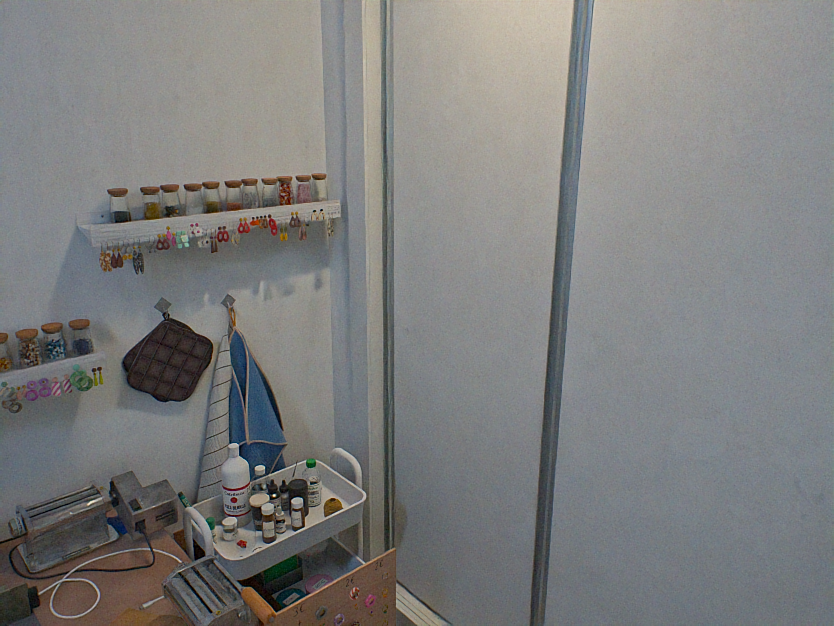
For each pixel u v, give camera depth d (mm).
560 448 1616
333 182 2071
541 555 1719
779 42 1100
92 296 1711
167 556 1635
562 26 1435
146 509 1635
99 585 1540
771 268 1175
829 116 1068
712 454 1325
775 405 1216
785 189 1134
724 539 1342
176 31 1701
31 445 1698
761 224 1173
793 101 1101
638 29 1272
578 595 1665
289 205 1914
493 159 1648
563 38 1438
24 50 1500
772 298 1183
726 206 1212
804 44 1075
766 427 1235
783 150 1125
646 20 1257
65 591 1523
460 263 1805
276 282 2060
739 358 1247
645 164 1312
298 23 1916
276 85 1913
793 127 1108
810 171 1102
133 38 1639
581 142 1409
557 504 1658
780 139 1126
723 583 1363
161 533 1720
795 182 1121
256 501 1863
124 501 1645
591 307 1470
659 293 1342
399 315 2049
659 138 1281
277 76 1909
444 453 2013
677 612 1458
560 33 1442
